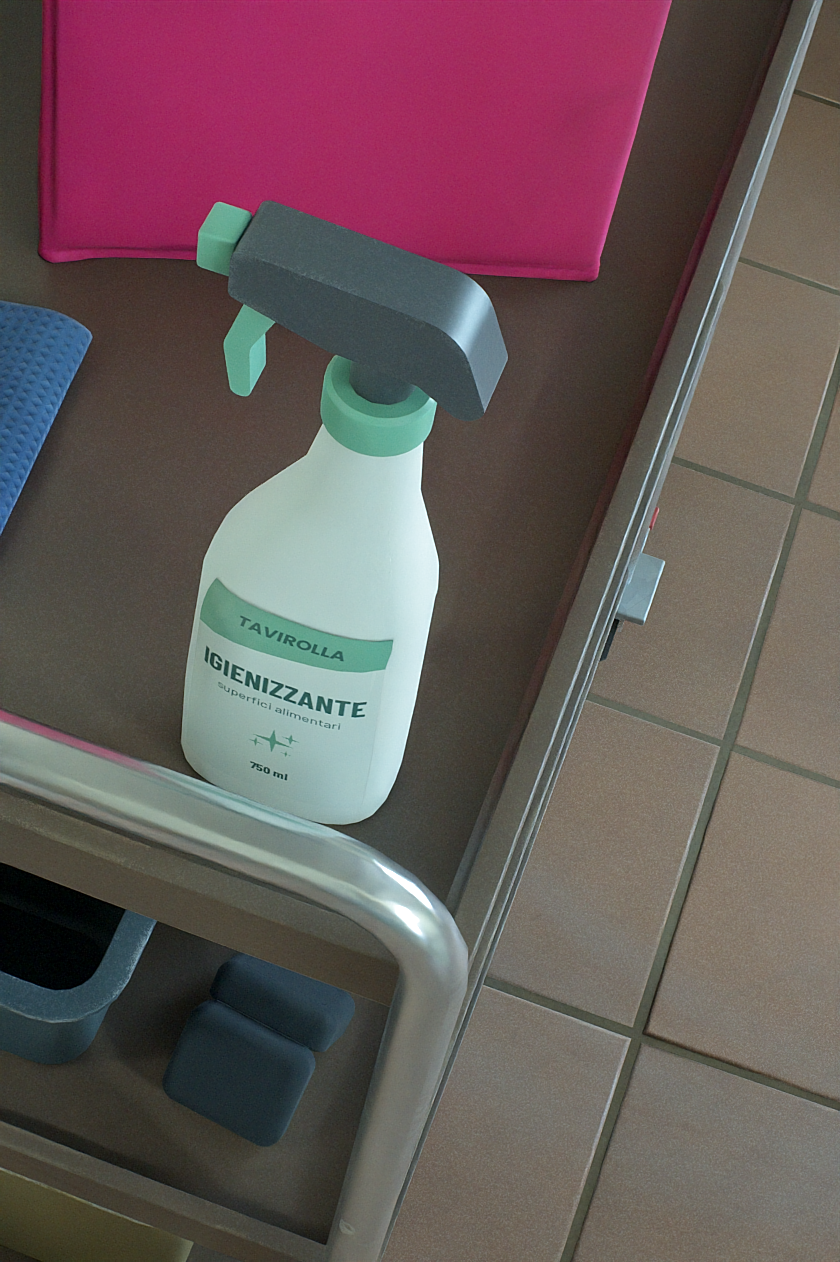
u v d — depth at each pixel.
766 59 1.174
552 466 0.987
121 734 0.879
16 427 0.943
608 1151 1.687
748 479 2.105
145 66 0.925
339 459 0.710
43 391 0.958
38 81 1.096
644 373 1.027
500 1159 1.672
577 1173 1.672
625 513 0.948
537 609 0.940
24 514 0.937
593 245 1.036
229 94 0.943
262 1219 1.118
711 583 2.025
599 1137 1.693
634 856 1.845
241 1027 1.124
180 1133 1.140
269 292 0.664
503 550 0.956
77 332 0.980
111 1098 1.147
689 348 1.010
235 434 0.976
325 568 0.743
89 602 0.914
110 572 0.924
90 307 1.010
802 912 1.831
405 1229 1.630
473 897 0.829
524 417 1.002
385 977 0.819
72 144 0.961
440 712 0.903
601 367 1.026
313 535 0.736
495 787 0.884
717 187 1.109
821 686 1.972
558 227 1.024
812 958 1.806
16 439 0.940
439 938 0.744
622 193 1.098
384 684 0.786
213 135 0.961
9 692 0.884
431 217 1.014
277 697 0.800
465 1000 1.180
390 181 0.994
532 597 0.943
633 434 1.000
